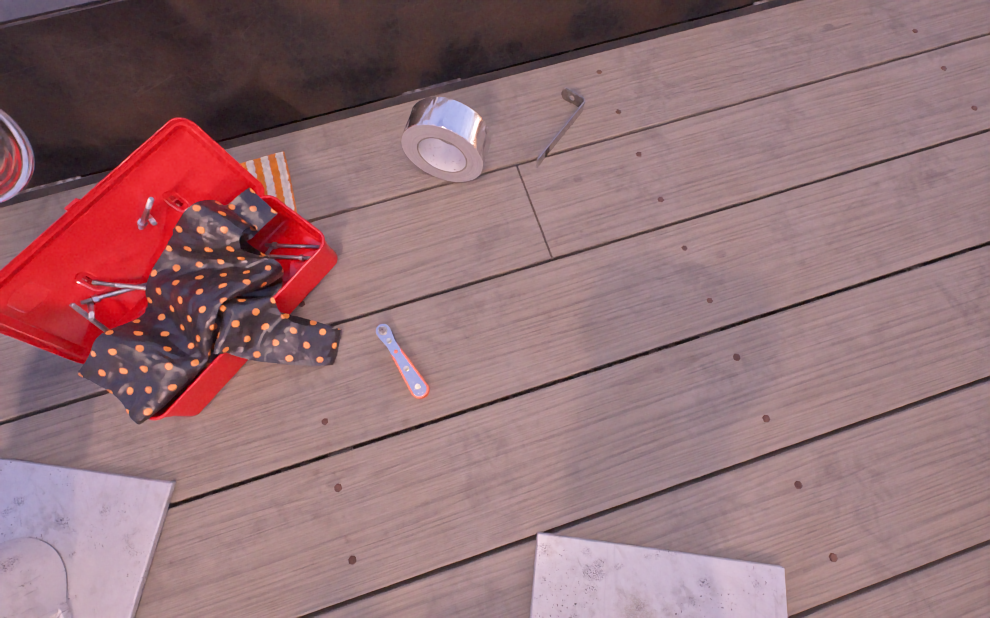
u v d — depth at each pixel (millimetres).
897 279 646
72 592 525
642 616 514
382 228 675
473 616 525
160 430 590
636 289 643
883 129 722
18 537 543
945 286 643
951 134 718
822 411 592
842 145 713
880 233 667
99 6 524
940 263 653
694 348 618
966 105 735
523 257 660
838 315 631
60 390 606
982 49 769
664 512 557
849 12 795
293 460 577
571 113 735
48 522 548
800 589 531
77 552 538
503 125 729
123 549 539
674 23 903
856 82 750
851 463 572
